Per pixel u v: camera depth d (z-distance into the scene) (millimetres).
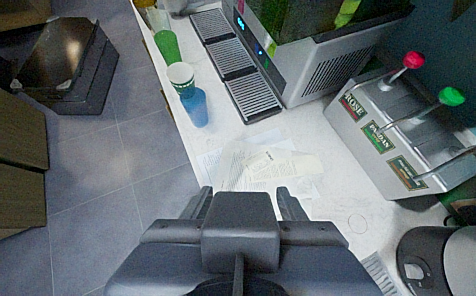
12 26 1817
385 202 530
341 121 570
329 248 84
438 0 404
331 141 598
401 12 411
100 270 1170
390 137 444
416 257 410
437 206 532
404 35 482
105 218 1286
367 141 509
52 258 1183
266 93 623
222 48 693
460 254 340
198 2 837
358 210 518
